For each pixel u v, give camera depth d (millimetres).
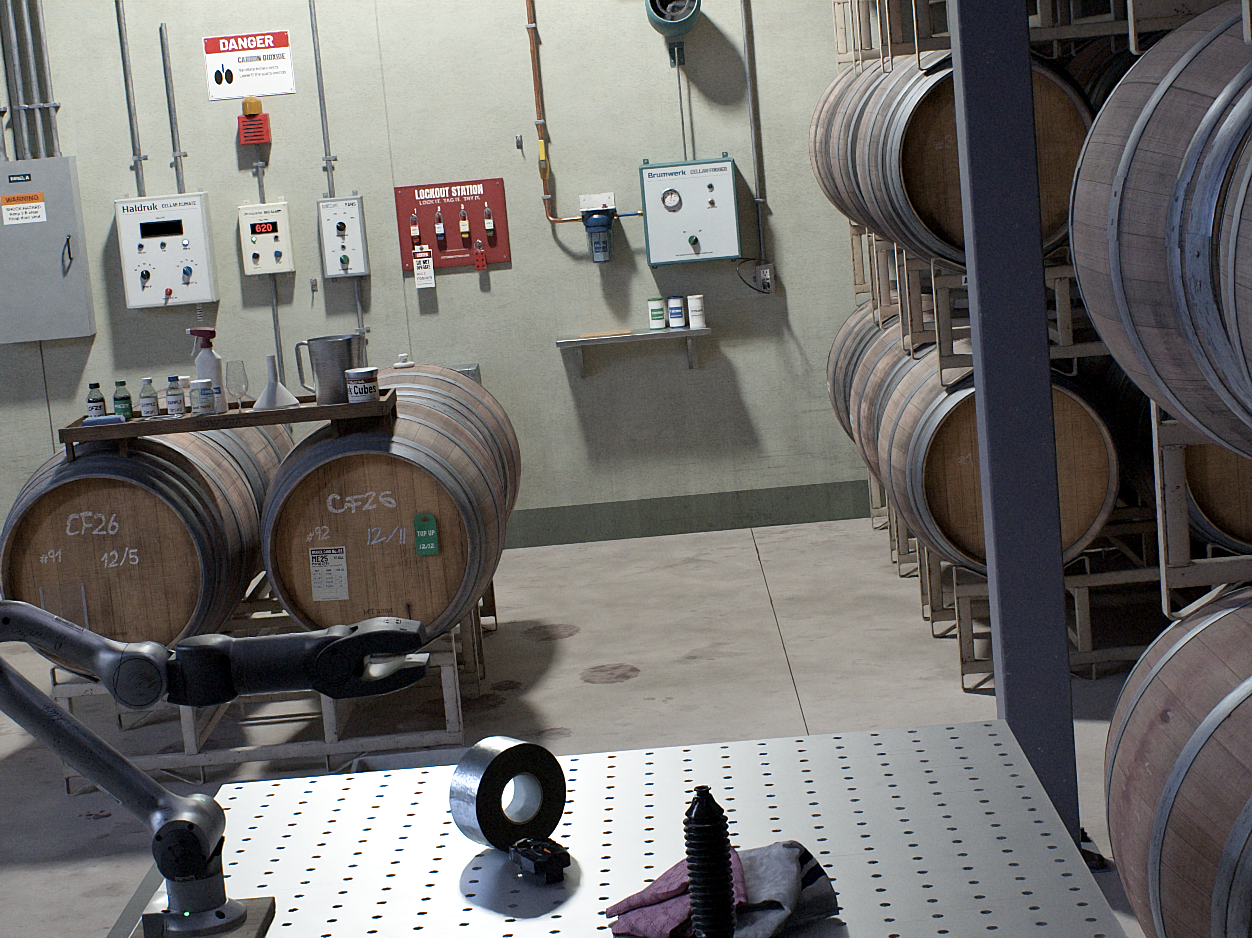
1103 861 5608
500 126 10060
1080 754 6548
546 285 10156
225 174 10091
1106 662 7506
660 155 10076
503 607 9136
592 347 10194
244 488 7388
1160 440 3968
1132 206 3337
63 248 10009
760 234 10092
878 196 7227
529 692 7785
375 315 10176
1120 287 3406
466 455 7087
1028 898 2722
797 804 3152
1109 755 3921
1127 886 3728
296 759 7223
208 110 10052
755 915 2669
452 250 10117
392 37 10008
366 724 7564
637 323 10179
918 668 7642
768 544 9906
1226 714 3479
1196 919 3382
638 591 9207
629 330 10112
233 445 7862
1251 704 3451
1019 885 2768
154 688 2769
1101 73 8043
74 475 6825
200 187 10096
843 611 8548
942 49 7026
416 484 6877
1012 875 2804
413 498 6882
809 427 10242
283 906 2928
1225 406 3260
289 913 2900
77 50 10017
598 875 2938
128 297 10036
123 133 10067
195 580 6920
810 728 7053
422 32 10004
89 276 10140
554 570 9765
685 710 7385
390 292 10161
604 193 10096
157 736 7650
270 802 3383
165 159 10082
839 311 10170
